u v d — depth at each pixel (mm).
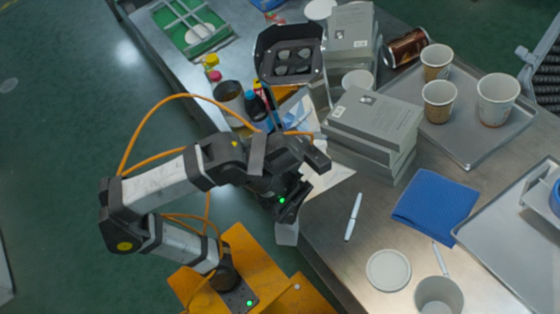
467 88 1202
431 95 1152
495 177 1041
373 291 959
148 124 2604
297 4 1589
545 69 1568
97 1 3553
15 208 2473
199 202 2202
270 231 2019
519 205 986
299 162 802
